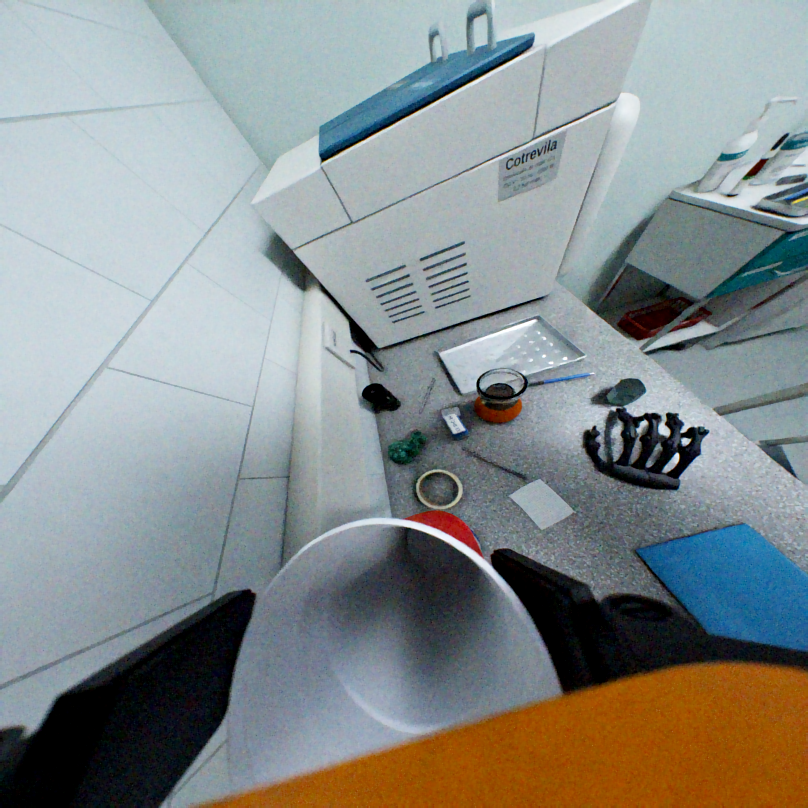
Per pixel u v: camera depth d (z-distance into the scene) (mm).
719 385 1075
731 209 601
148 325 171
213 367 205
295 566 64
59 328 128
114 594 110
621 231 858
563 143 281
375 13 388
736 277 654
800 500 272
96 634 102
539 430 404
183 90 339
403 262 397
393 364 600
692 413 347
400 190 299
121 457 131
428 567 138
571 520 328
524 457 389
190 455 162
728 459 309
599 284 1112
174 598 128
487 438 425
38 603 93
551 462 373
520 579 58
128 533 122
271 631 60
